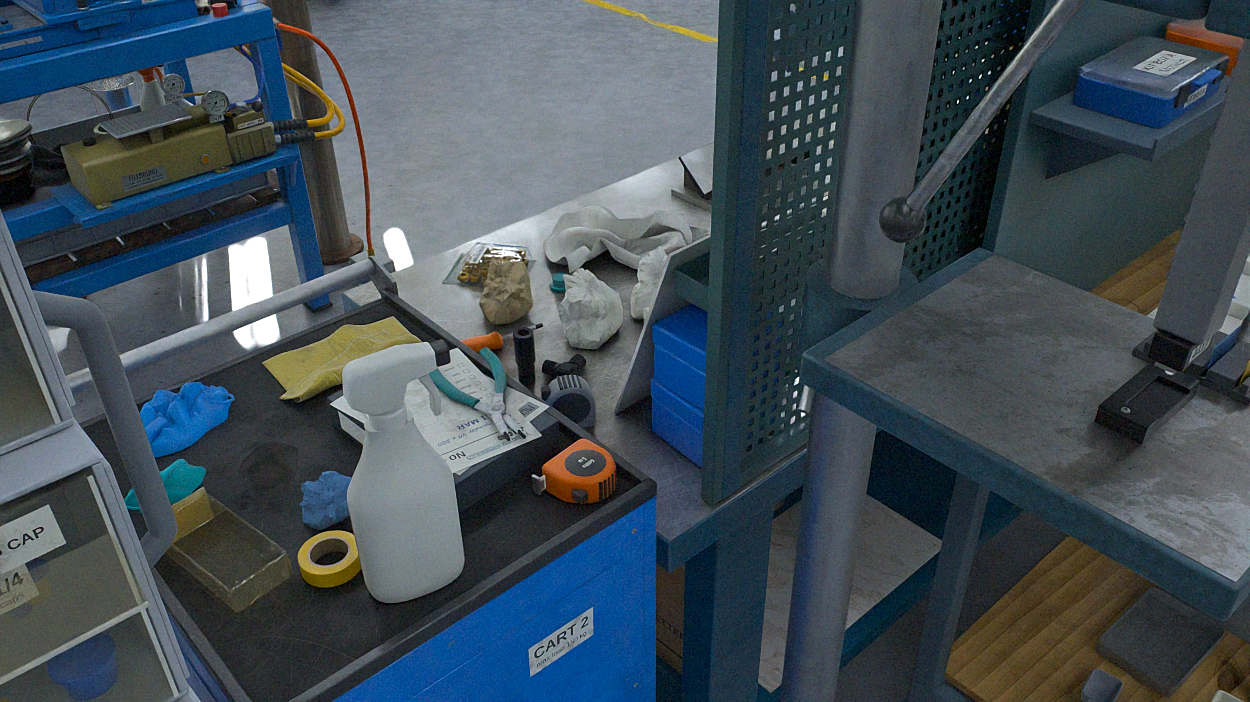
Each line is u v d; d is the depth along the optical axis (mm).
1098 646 1882
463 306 1641
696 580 1433
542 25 5579
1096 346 940
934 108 1223
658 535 1233
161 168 2693
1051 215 1435
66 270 2800
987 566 2402
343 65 5113
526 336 1432
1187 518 762
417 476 978
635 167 4143
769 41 1011
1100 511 770
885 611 1955
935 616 1759
